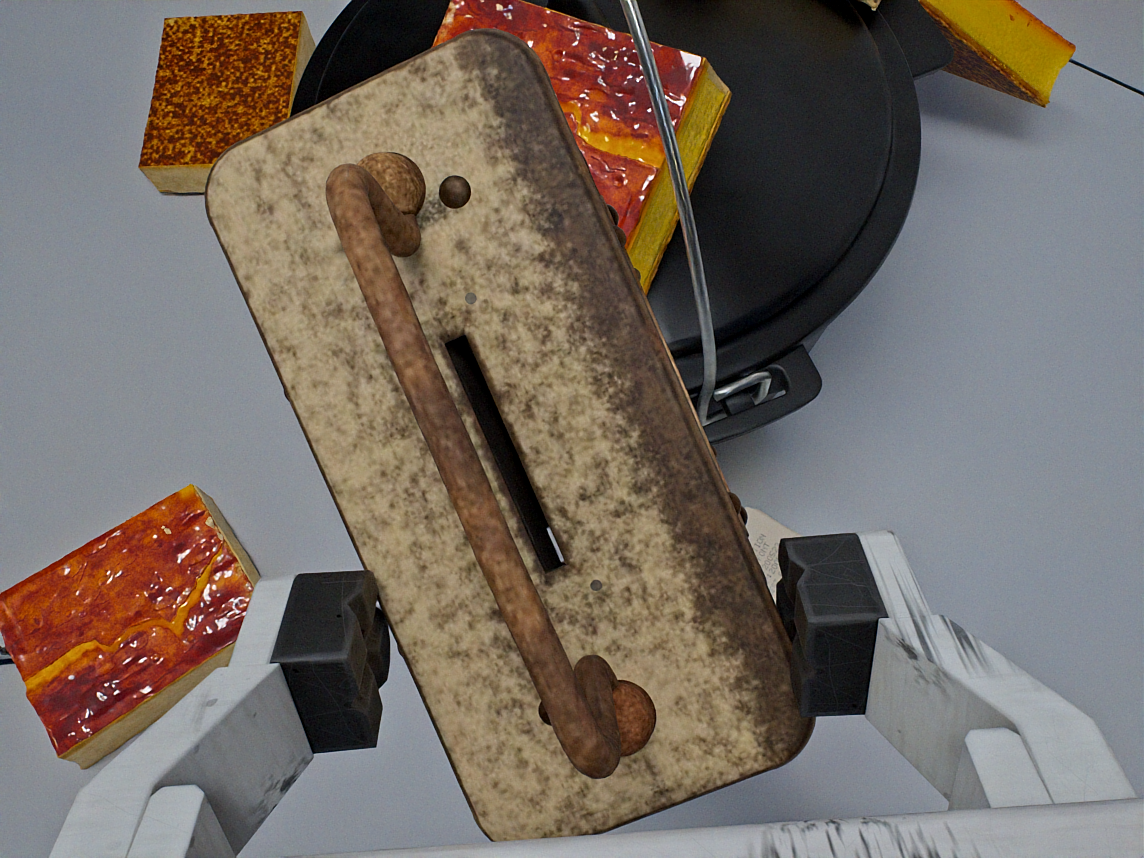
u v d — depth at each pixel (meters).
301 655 0.119
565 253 0.131
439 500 0.135
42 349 0.507
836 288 0.366
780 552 0.132
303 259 0.134
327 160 0.133
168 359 0.500
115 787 0.104
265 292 0.135
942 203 0.509
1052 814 0.086
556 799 0.136
